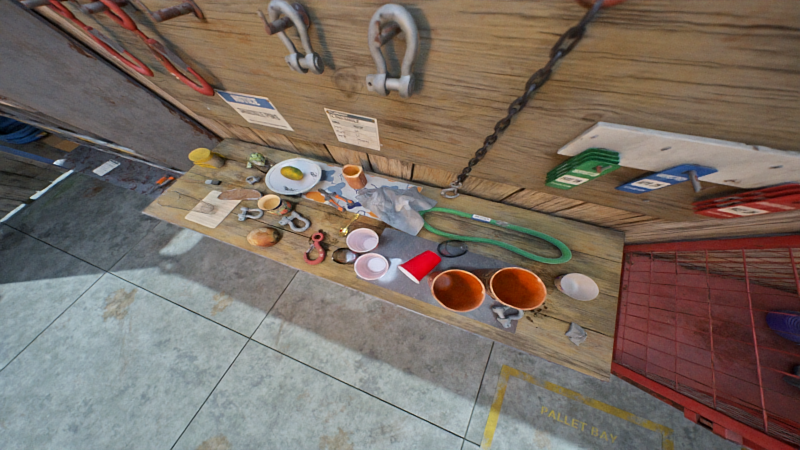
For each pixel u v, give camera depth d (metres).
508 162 0.398
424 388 1.116
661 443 0.971
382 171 0.689
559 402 1.056
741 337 0.529
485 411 1.060
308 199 0.659
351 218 0.620
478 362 1.149
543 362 1.130
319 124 0.480
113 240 1.643
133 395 1.189
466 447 1.008
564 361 0.440
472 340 1.196
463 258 0.546
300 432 1.072
